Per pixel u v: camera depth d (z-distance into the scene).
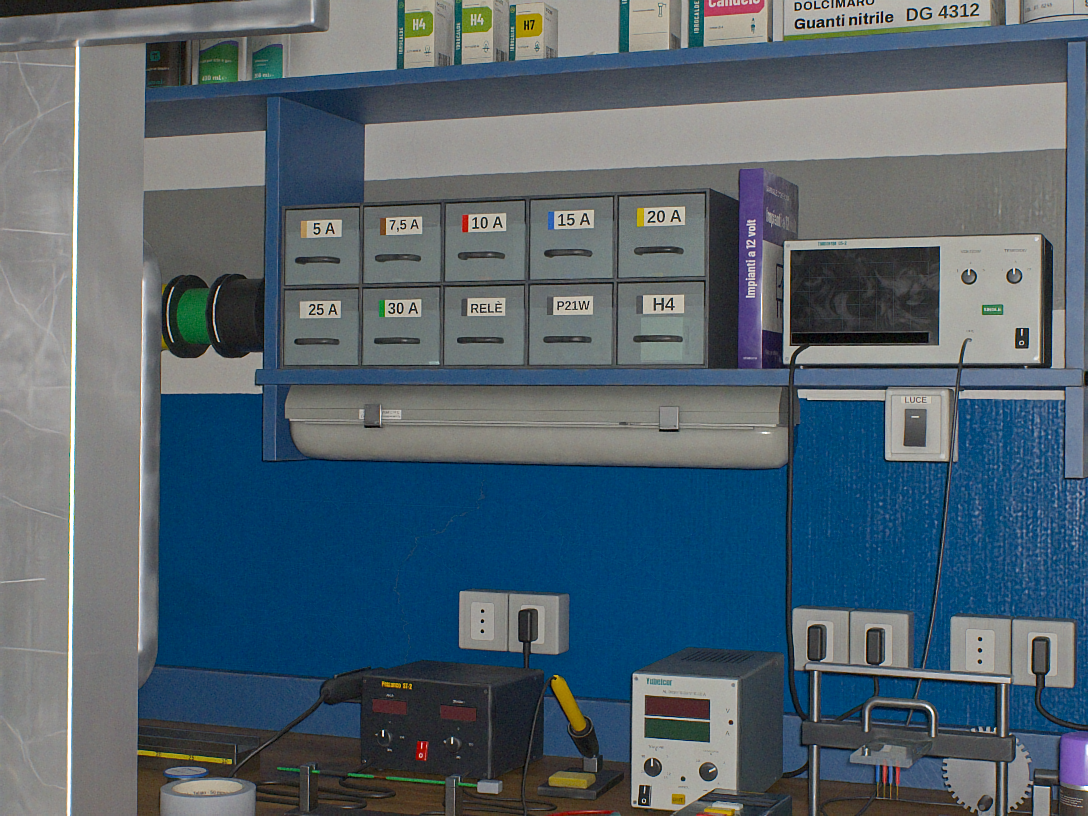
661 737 2.006
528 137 2.405
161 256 2.632
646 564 2.334
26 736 0.661
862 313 2.019
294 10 0.614
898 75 2.098
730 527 2.290
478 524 2.428
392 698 2.222
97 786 0.673
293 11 0.614
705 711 1.989
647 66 2.065
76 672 0.659
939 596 2.186
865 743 1.841
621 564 2.347
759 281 2.056
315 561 2.526
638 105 2.321
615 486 2.352
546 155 2.394
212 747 2.203
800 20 2.028
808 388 2.161
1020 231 2.153
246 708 2.533
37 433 0.661
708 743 1.988
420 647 2.460
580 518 2.370
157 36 0.634
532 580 2.396
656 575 2.328
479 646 2.376
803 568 2.252
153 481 0.745
